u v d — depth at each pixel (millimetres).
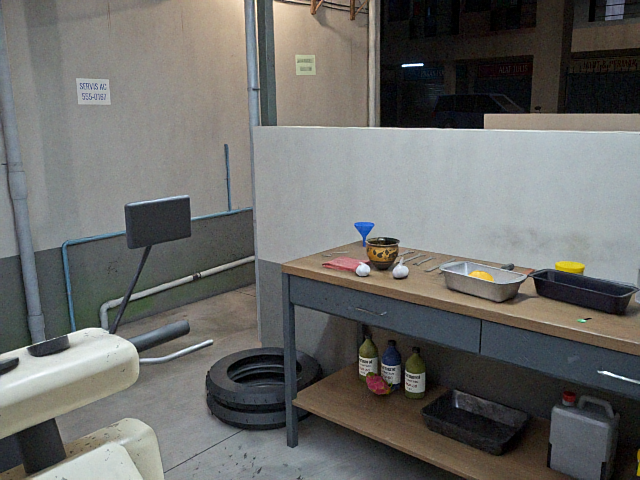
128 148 3839
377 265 2225
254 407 2631
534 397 2326
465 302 1869
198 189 4302
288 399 2482
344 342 2935
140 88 3845
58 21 3399
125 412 2843
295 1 4769
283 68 4770
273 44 2992
